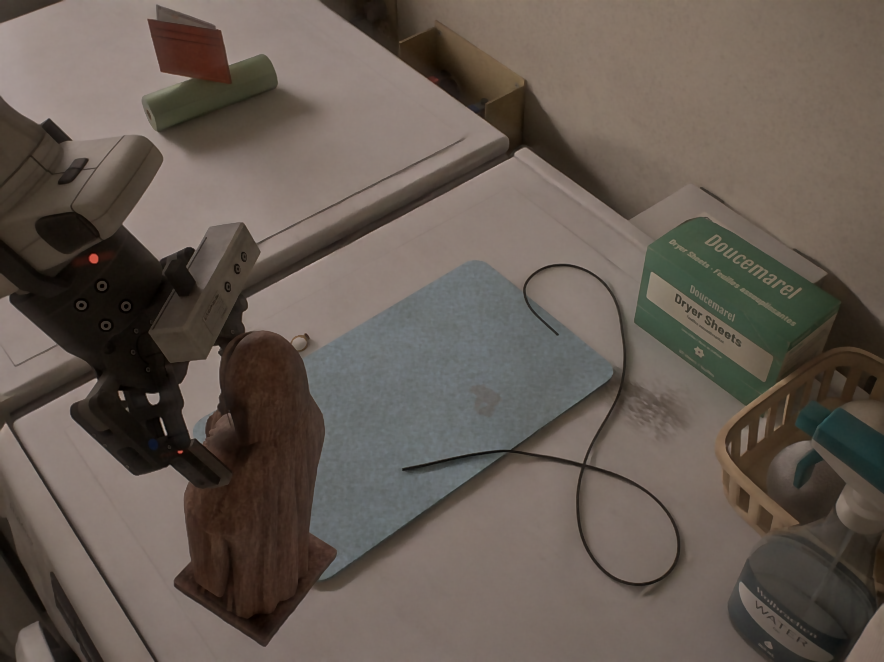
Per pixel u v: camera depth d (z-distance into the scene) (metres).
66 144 0.556
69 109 1.324
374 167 1.232
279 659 0.821
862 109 0.994
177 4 1.496
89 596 0.863
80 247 0.518
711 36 1.105
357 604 0.853
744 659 0.814
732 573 0.865
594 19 1.242
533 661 0.816
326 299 1.093
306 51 1.406
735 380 0.977
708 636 0.828
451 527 0.901
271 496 0.658
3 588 1.261
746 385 0.968
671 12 1.135
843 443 0.637
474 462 0.942
